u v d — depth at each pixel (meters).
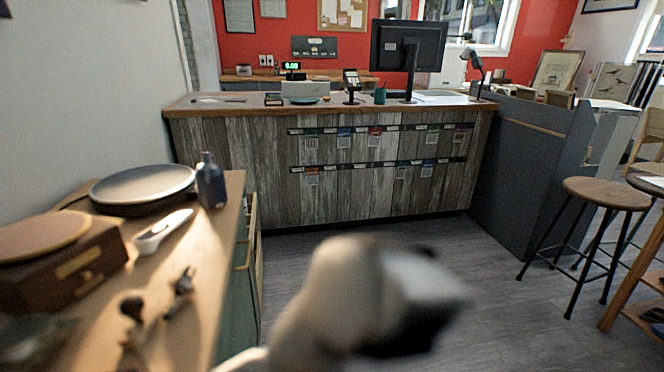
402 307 0.153
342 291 0.177
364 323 0.163
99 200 0.658
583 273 1.390
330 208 1.984
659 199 2.704
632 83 3.320
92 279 0.479
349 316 0.168
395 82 3.905
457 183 2.137
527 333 1.392
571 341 1.359
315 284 0.202
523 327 1.422
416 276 0.167
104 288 0.490
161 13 1.611
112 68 1.075
